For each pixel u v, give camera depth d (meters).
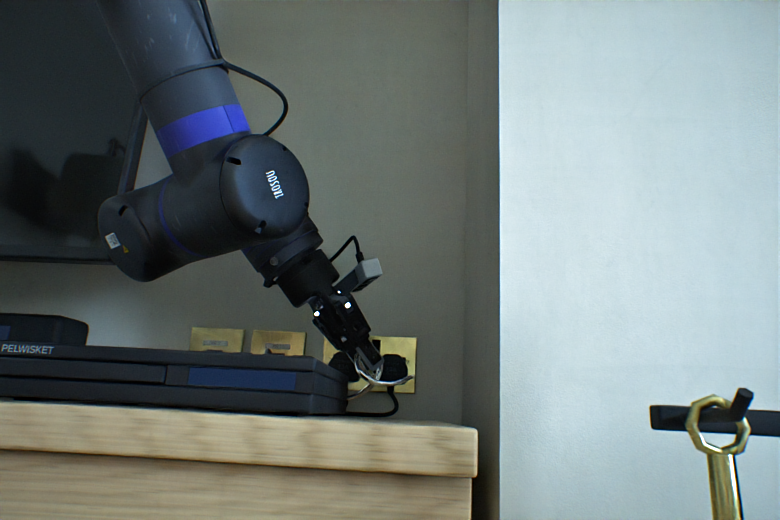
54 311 0.846
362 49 0.958
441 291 0.828
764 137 0.487
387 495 0.340
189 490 0.346
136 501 0.346
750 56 0.511
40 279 0.862
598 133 0.495
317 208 0.876
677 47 0.517
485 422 0.516
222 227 0.477
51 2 0.826
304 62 0.956
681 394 0.428
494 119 0.541
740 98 0.499
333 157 0.900
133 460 0.353
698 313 0.445
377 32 0.967
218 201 0.459
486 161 0.598
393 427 0.333
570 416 0.427
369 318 0.821
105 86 0.779
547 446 0.421
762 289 0.448
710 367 0.433
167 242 0.539
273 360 0.404
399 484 0.342
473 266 0.699
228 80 0.498
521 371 0.438
